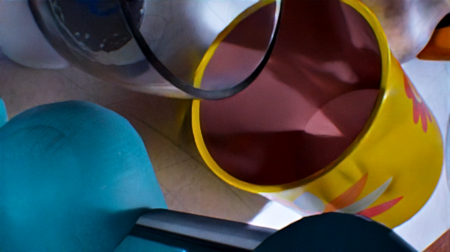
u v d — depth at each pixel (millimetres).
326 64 259
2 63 156
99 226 54
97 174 53
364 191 202
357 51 239
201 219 52
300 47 245
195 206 230
